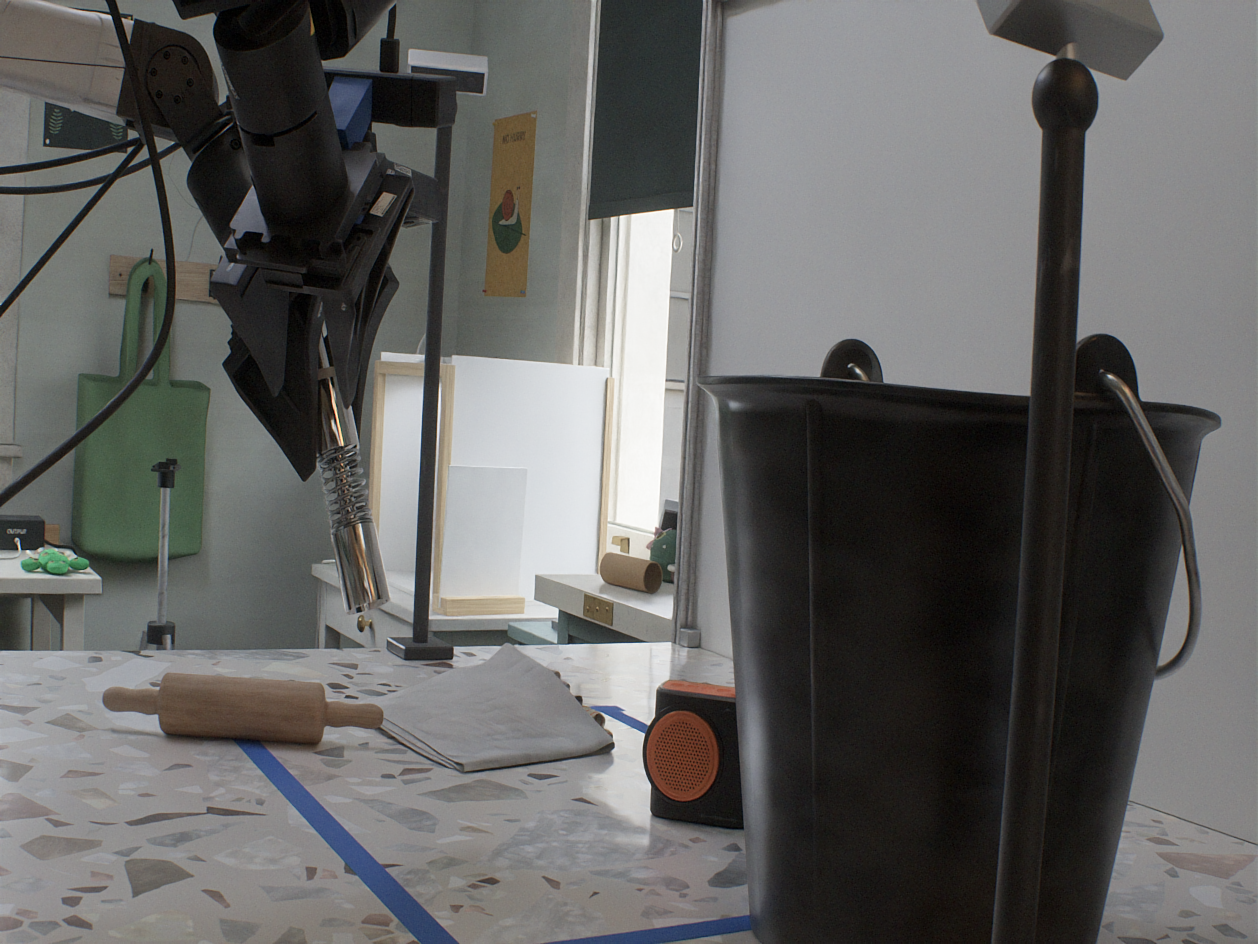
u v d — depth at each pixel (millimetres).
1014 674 571
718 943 813
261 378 969
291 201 834
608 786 1125
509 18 4144
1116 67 578
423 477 1579
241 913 794
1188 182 1134
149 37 967
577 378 3346
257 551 4121
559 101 3856
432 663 1553
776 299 1654
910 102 1450
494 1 4238
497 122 4192
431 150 4326
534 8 4003
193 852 885
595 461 3384
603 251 3716
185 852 884
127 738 1134
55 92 966
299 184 828
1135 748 768
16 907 760
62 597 3248
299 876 863
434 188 1025
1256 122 1072
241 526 4092
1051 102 553
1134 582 722
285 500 4156
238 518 4086
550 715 1252
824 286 1574
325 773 1093
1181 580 1133
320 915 804
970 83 1370
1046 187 560
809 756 755
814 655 743
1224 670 1092
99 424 733
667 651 1738
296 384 962
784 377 727
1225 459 1097
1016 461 689
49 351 3780
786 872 779
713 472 1764
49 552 3290
